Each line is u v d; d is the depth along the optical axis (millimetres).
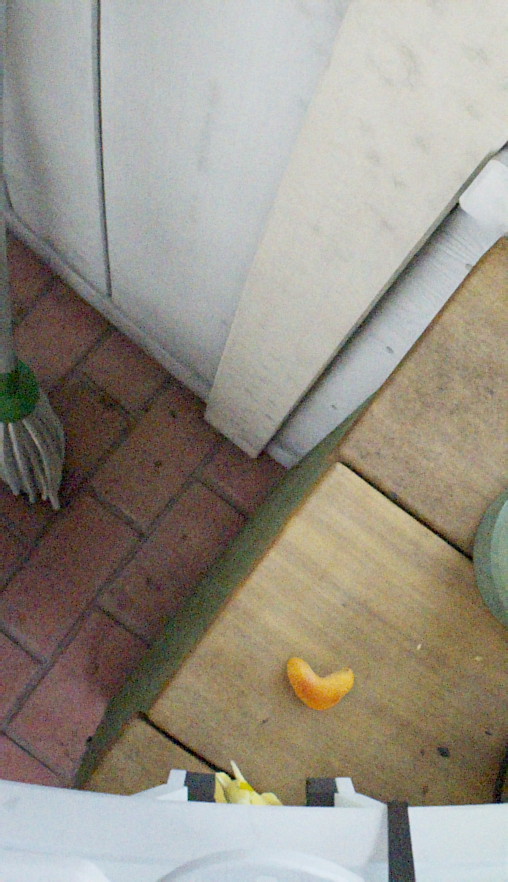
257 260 578
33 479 885
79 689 881
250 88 466
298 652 287
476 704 307
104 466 988
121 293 936
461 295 364
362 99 378
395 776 284
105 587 940
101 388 1017
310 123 415
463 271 493
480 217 391
